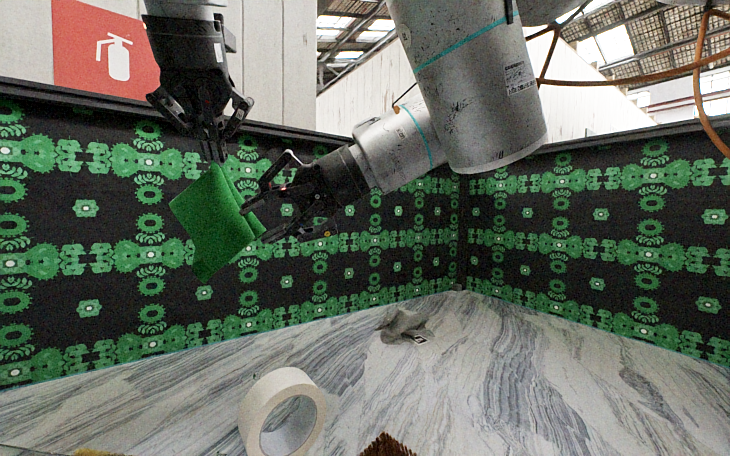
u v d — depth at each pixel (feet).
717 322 2.082
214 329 2.293
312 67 3.572
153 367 1.951
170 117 1.154
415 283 3.524
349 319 2.840
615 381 1.866
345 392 1.716
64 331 1.812
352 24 36.062
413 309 3.147
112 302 1.935
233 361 2.041
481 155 0.869
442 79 0.811
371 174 1.175
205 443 1.333
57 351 1.799
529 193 3.205
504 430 1.437
